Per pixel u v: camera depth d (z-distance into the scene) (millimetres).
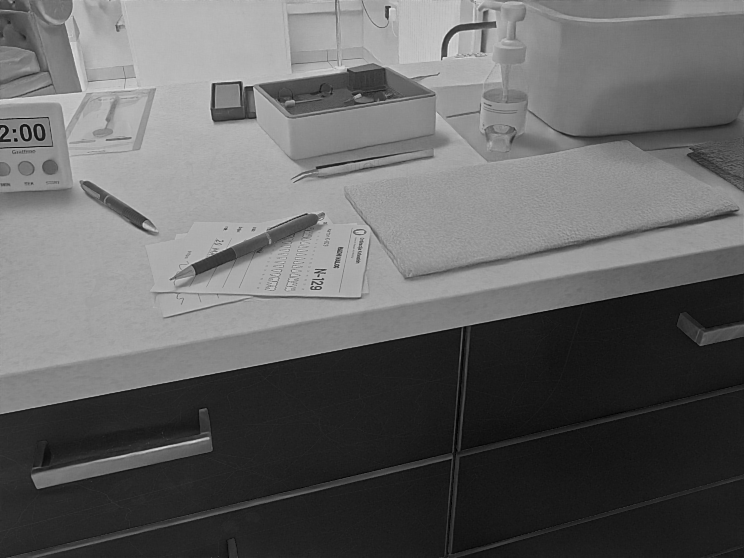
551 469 612
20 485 447
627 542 726
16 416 417
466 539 634
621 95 657
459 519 613
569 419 579
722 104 691
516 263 480
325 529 565
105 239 519
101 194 569
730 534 787
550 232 501
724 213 533
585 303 508
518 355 517
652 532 730
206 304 438
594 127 677
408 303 439
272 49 2411
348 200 570
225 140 704
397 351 479
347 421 503
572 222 513
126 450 424
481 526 629
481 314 461
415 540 611
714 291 543
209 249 498
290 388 469
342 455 521
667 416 619
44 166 578
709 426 649
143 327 419
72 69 3176
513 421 559
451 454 564
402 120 681
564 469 618
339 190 591
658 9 844
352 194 558
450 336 486
